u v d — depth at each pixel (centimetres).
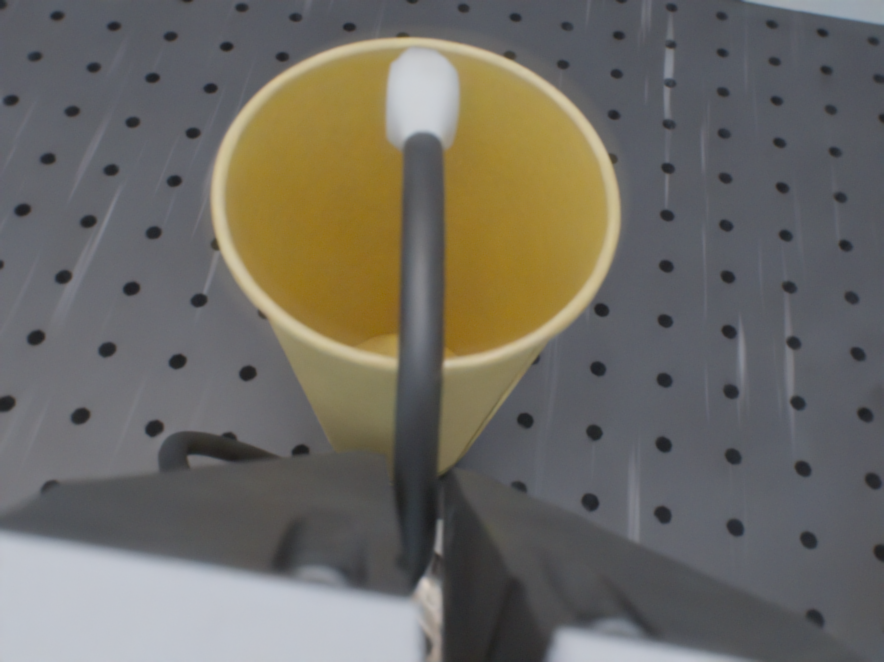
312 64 16.9
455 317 26.0
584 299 14.7
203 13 35.3
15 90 32.4
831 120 35.6
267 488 8.2
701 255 31.5
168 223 30.0
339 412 18.9
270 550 6.2
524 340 14.2
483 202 21.1
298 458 10.1
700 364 29.2
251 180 16.9
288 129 17.6
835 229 32.7
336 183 20.3
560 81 35.3
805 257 31.9
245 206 16.8
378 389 15.8
